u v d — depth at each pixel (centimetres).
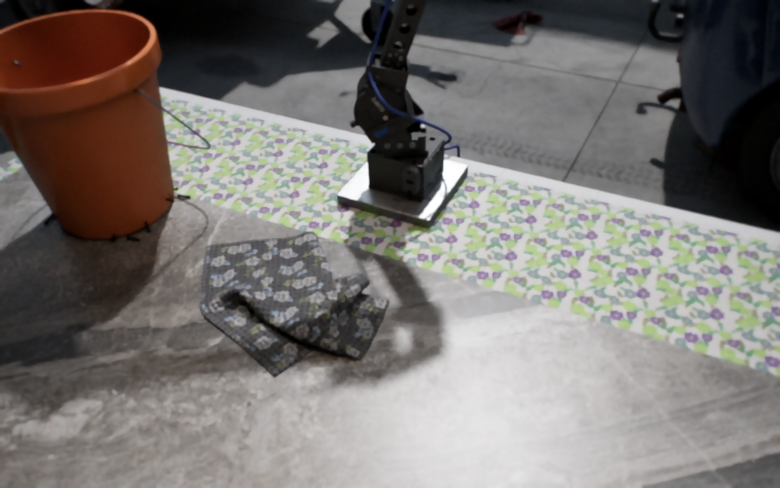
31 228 111.3
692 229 104.2
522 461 75.7
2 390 86.5
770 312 90.9
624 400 81.2
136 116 97.6
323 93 321.2
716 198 248.8
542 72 326.8
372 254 102.8
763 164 225.4
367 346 88.8
